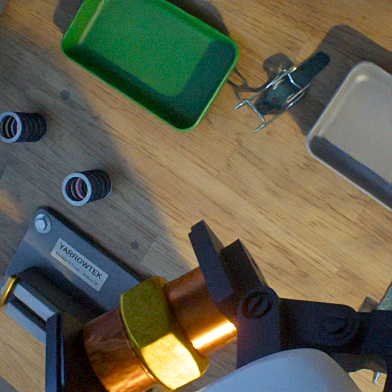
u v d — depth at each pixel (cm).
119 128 48.4
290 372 8.8
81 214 50.8
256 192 45.7
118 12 46.3
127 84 46.9
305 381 8.5
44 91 50.0
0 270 54.7
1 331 56.0
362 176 42.5
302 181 44.5
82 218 50.8
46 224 50.2
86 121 49.2
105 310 50.3
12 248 53.8
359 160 42.5
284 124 44.2
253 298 12.8
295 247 45.5
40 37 49.3
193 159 46.8
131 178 48.8
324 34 42.1
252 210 46.0
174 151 47.2
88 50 47.7
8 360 56.5
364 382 45.4
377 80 40.8
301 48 42.8
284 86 43.3
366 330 11.0
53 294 49.3
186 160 47.0
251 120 44.9
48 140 50.6
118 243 50.1
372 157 42.1
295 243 45.4
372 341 10.5
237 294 13.0
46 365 14.6
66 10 48.1
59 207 51.4
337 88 42.5
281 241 45.7
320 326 11.3
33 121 47.9
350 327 10.8
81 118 49.3
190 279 16.2
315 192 44.3
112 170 49.2
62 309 47.9
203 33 44.2
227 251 15.2
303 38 42.6
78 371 14.9
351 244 44.1
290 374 8.7
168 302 15.7
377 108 41.4
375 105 41.4
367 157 42.3
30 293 47.1
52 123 50.2
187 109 45.9
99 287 50.1
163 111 46.0
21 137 46.5
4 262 54.4
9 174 52.5
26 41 49.8
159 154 47.7
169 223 48.4
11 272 52.9
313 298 45.7
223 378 9.5
